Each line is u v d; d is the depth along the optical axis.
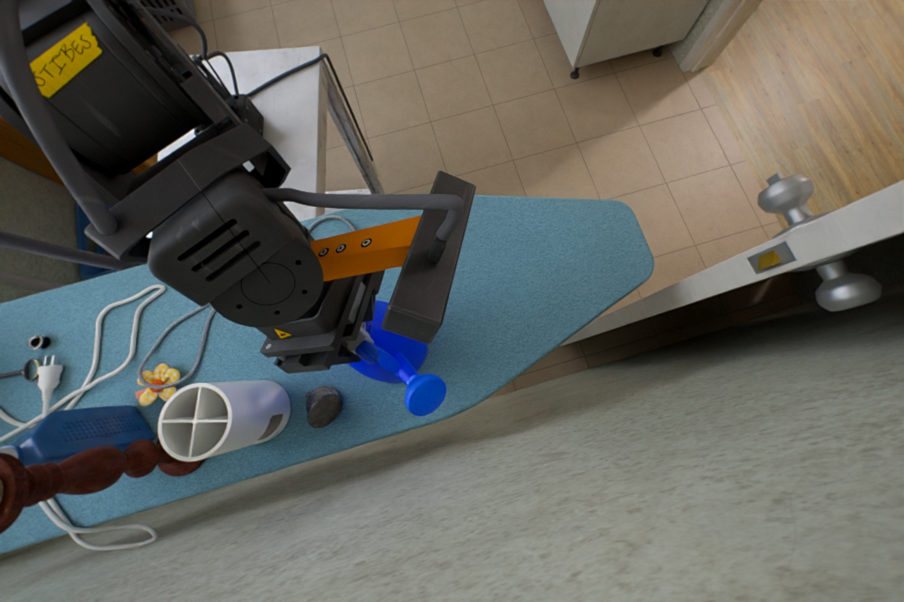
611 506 0.220
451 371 0.539
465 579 0.187
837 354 0.433
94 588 0.378
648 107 1.618
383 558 0.242
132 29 0.179
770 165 1.542
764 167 1.540
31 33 0.153
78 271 1.266
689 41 1.571
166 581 0.330
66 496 0.512
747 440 0.258
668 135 1.585
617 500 0.225
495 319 0.555
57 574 0.505
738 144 1.567
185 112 0.182
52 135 0.131
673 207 1.509
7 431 0.534
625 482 0.248
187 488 0.511
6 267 1.056
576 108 1.626
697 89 1.633
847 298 0.392
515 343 0.546
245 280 0.182
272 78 0.790
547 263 0.573
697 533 0.168
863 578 0.118
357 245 0.234
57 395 0.544
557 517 0.226
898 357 0.348
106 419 0.481
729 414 0.328
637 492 0.228
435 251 0.196
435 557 0.222
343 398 0.534
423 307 0.186
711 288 0.526
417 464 0.524
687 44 1.585
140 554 0.475
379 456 0.716
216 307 0.181
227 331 0.560
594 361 1.377
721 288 0.508
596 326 0.981
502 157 1.579
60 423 0.428
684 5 1.401
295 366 0.289
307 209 0.718
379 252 0.222
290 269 0.192
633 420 0.408
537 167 1.565
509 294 0.563
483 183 1.554
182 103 0.176
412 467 0.513
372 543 0.274
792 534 0.149
